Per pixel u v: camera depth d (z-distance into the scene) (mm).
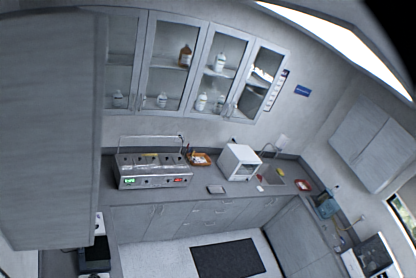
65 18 220
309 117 1578
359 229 1298
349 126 1137
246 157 1677
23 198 542
